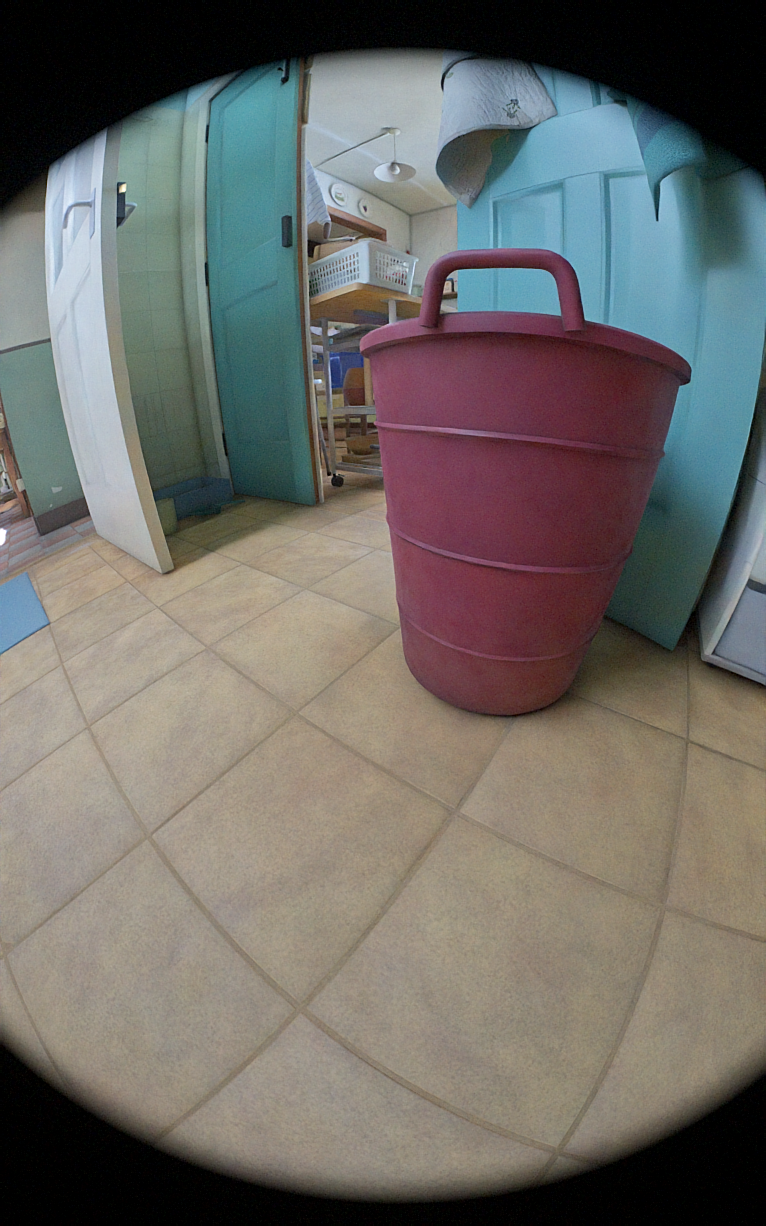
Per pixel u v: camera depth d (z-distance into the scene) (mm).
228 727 474
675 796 357
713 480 418
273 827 357
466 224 495
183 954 229
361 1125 118
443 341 235
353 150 1330
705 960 193
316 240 2947
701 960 195
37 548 1266
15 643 625
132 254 817
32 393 1109
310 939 260
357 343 1106
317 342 3994
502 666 418
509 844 339
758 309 241
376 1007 210
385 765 430
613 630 650
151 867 298
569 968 225
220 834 344
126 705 497
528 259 162
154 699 512
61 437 1353
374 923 277
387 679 557
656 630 594
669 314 351
